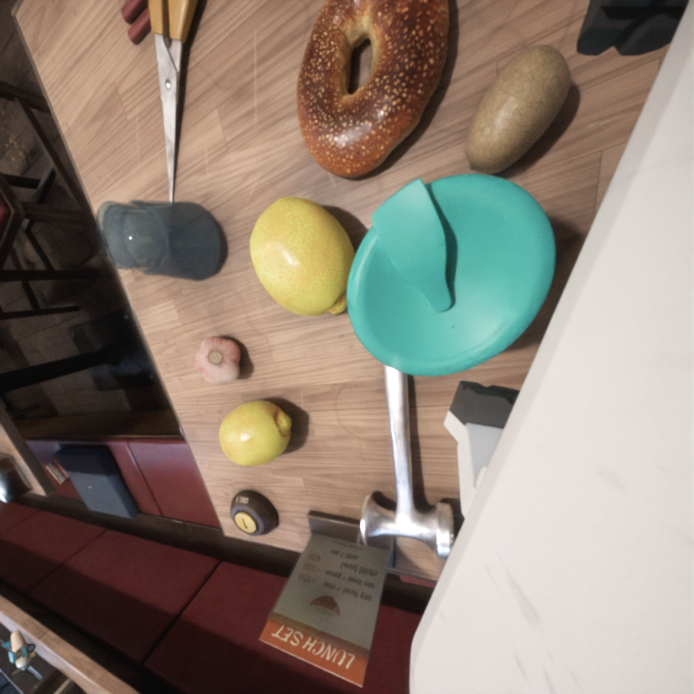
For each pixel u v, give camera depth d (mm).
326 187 239
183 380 411
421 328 156
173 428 1125
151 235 331
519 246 120
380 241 132
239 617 776
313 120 201
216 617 791
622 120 164
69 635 888
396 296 153
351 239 247
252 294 308
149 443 1010
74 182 1196
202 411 421
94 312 1489
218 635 744
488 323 141
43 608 983
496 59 174
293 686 607
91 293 1438
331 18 180
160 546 1116
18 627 793
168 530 1241
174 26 226
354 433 327
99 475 1179
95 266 1348
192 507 1067
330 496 384
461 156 198
